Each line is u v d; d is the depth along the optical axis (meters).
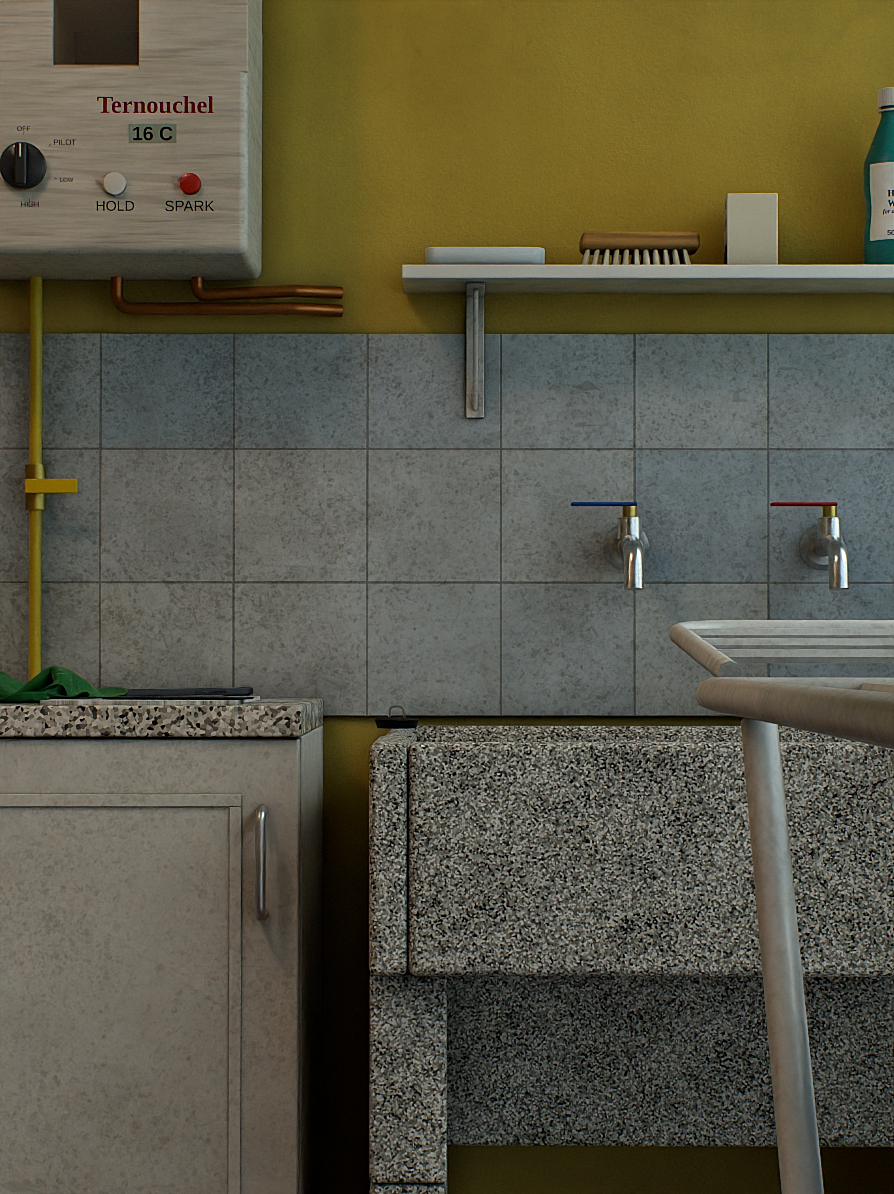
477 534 3.147
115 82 2.944
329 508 3.149
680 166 3.163
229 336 3.153
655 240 3.062
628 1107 2.731
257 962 2.687
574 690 3.143
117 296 3.124
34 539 3.118
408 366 3.152
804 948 2.514
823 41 3.165
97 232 2.941
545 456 3.149
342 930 3.147
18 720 2.686
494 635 3.145
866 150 3.163
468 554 3.147
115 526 3.149
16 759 2.691
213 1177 2.683
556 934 2.515
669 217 3.162
